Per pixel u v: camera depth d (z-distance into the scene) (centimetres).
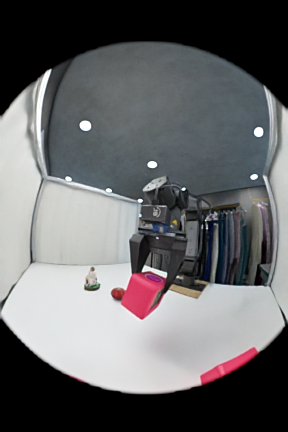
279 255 15.1
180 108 61.9
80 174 200.2
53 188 50.1
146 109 68.6
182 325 17.0
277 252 17.8
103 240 75.4
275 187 18.9
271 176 20.3
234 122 51.9
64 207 56.6
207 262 195.6
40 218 42.8
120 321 18.8
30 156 17.7
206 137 93.5
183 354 6.2
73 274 42.4
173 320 19.9
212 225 199.9
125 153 145.9
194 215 48.5
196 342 9.1
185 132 95.0
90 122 77.3
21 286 10.6
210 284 41.2
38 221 41.7
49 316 9.2
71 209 60.1
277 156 10.0
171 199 22.1
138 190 296.3
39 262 37.2
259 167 97.3
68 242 56.3
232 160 117.0
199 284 39.3
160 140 115.9
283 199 13.7
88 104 50.4
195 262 43.8
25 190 23.1
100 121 79.6
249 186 170.2
